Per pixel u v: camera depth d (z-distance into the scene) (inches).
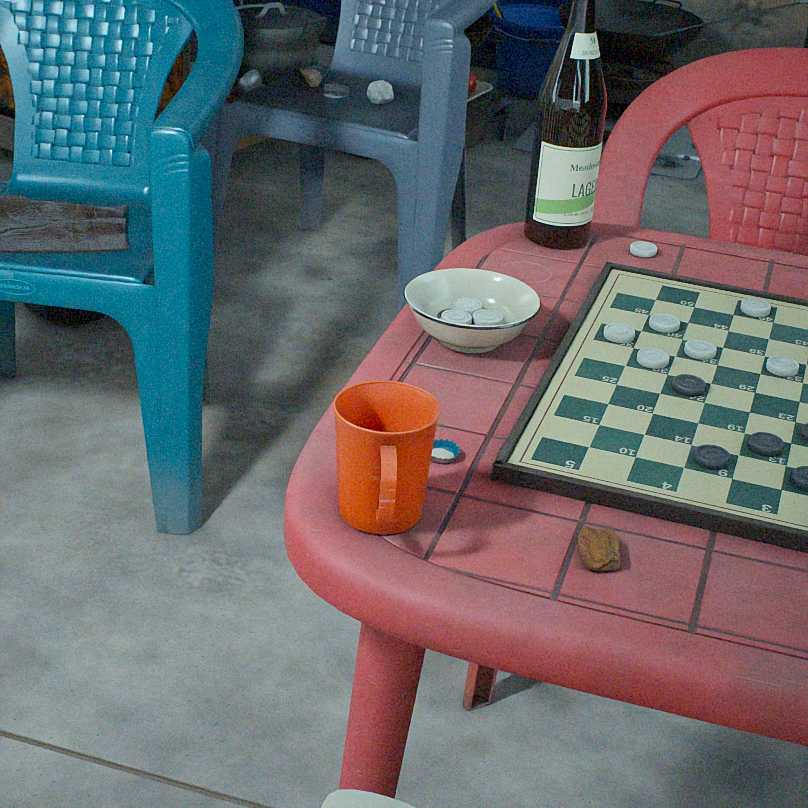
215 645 81.10
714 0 174.08
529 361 53.21
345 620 83.86
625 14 166.87
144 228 91.21
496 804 71.61
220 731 74.97
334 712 76.84
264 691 77.96
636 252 62.40
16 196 91.14
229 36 89.07
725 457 46.43
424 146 109.33
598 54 59.38
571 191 61.18
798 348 54.46
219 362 110.86
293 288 123.53
